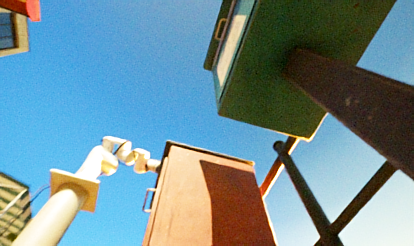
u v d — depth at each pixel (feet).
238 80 1.861
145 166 4.473
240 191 2.800
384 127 0.805
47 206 2.858
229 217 2.373
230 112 1.999
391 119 0.787
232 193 2.723
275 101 1.950
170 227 2.056
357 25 1.661
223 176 2.966
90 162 3.805
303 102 1.955
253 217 2.475
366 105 0.908
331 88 1.153
